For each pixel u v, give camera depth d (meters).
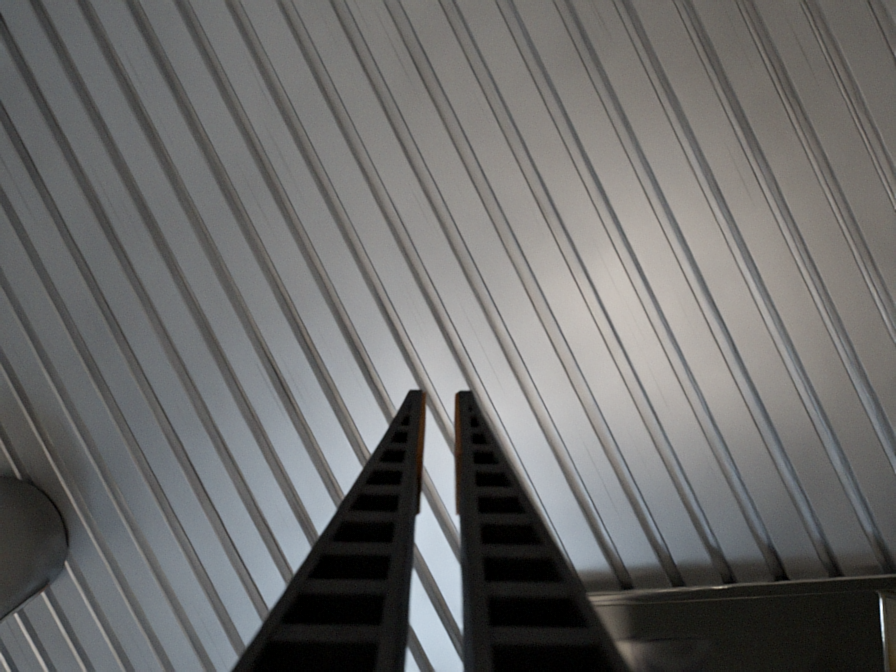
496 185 0.411
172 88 0.437
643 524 0.437
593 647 0.080
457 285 0.422
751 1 0.380
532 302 0.418
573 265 0.423
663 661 0.431
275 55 0.420
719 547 0.421
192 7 0.424
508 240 0.426
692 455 0.415
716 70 0.394
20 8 0.440
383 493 0.115
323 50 0.416
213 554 0.470
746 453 0.410
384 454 0.131
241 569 0.475
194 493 0.467
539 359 0.421
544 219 0.410
